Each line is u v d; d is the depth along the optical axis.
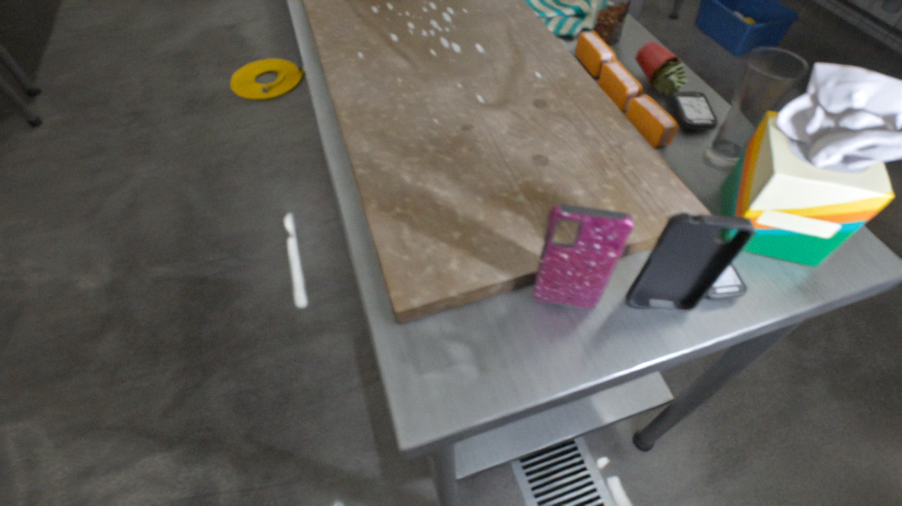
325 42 0.826
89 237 1.709
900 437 1.273
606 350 0.506
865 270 0.565
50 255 1.662
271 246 1.678
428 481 1.218
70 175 1.901
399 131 0.682
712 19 2.429
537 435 1.043
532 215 0.584
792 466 1.232
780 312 0.532
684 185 0.613
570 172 0.629
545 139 0.669
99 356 1.432
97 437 1.290
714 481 1.212
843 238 0.524
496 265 0.540
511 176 0.625
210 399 1.350
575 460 1.246
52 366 1.414
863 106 0.468
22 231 1.728
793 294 0.546
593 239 0.436
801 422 1.299
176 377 1.390
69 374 1.398
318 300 1.543
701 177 0.661
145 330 1.483
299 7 0.958
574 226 0.573
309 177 1.883
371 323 0.528
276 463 1.246
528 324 0.526
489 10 0.889
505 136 0.673
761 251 0.575
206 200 1.813
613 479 1.217
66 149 1.995
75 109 2.158
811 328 1.469
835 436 1.276
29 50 2.458
